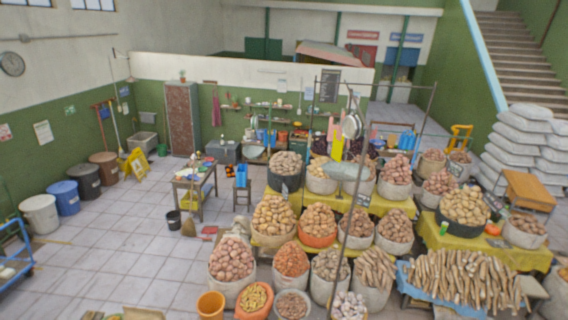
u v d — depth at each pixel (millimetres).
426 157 6463
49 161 4936
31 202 4404
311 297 3761
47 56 4721
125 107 6759
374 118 11236
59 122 5055
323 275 3449
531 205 4527
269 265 4208
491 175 6161
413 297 3558
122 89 6615
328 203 4231
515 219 3835
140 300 3594
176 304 3569
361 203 3978
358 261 3522
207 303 3371
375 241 3982
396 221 3750
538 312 3776
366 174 3175
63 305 3489
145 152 6984
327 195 4286
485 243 3715
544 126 5413
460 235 3761
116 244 4427
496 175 6034
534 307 3563
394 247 3780
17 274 3598
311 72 6375
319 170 4169
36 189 4752
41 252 4215
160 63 6664
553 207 4401
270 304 3137
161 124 7327
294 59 7109
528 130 5466
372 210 4201
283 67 6396
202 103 6965
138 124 7367
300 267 3513
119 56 6420
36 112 4623
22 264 3743
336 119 6767
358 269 3540
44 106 4748
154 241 4525
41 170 4806
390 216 3838
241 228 4464
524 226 3590
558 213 5899
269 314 3236
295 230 3999
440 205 4018
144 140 7495
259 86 6635
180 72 6367
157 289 3747
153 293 3691
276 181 4166
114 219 4951
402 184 4147
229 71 6565
